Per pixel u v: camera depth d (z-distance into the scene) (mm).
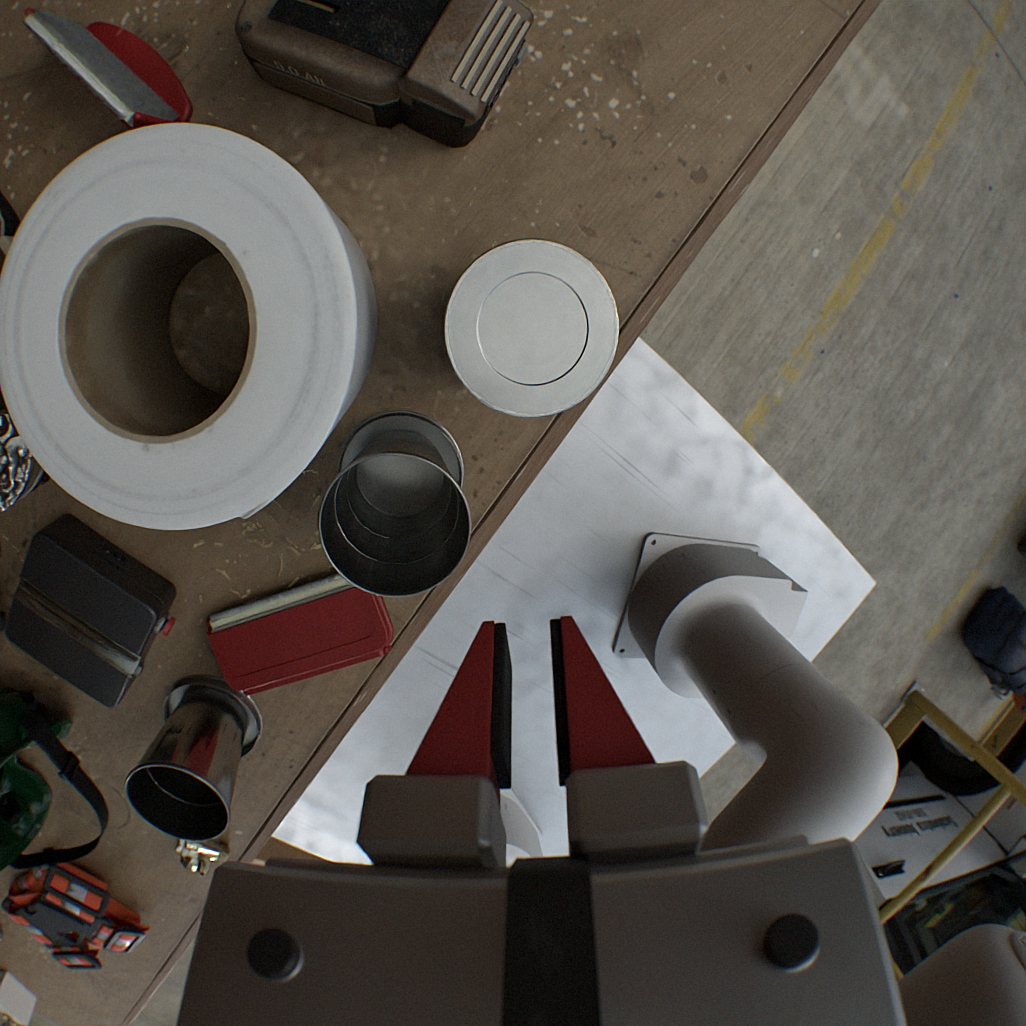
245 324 280
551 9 248
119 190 160
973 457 1488
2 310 164
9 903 365
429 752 79
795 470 1389
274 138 251
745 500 512
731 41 263
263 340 187
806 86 277
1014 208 1241
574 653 93
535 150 274
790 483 1399
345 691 359
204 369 284
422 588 251
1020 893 1625
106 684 293
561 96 265
